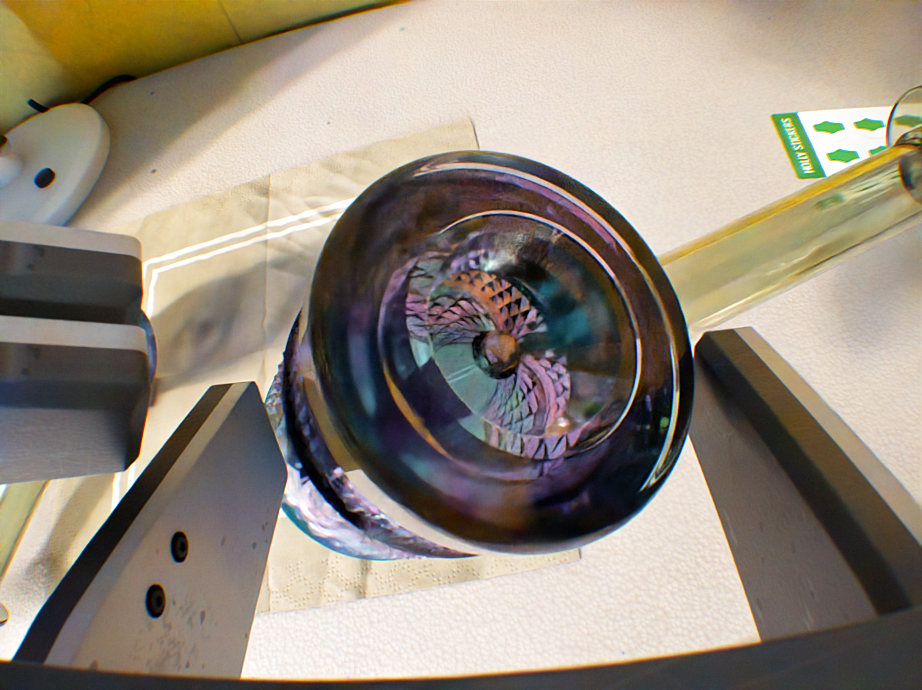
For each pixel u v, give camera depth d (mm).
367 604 242
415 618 236
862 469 55
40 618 51
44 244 61
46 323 57
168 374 319
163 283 354
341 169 365
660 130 328
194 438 80
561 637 221
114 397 59
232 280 341
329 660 234
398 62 407
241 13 466
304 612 246
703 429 89
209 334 326
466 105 370
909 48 323
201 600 71
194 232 368
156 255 367
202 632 69
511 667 219
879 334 247
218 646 73
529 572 235
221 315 331
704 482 237
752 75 336
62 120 450
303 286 327
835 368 245
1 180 416
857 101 311
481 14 416
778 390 71
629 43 369
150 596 60
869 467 55
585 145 334
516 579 235
